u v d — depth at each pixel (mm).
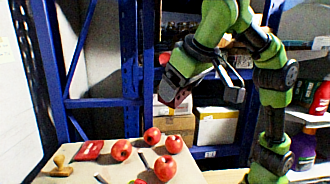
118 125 1408
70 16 936
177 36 1235
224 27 211
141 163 513
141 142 635
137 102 644
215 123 979
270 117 348
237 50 821
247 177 482
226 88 231
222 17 202
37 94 599
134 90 806
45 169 476
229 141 1038
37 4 475
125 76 735
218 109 981
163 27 3030
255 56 266
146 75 604
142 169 486
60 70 610
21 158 511
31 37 575
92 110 1322
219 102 1130
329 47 724
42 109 629
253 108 940
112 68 1255
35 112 585
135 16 669
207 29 222
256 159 431
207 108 989
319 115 787
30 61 565
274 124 358
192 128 942
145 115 652
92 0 523
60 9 810
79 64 1068
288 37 1011
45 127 646
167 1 1305
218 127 991
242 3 192
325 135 1338
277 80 287
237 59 825
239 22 212
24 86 531
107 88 1294
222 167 1393
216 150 981
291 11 962
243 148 1017
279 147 372
